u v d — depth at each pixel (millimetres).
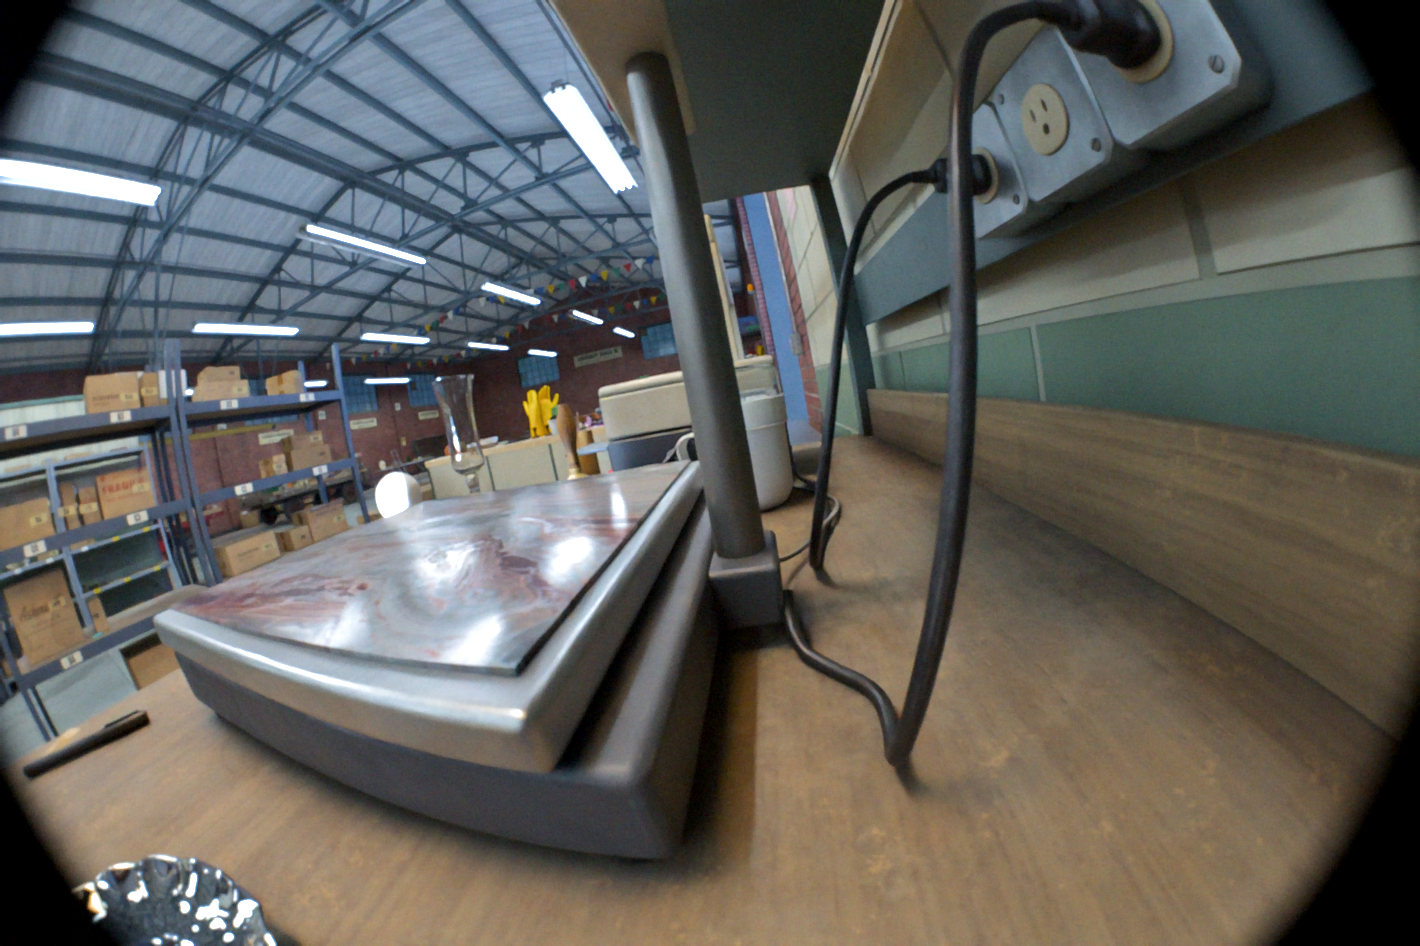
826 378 1604
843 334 254
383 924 62
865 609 239
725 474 227
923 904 66
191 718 135
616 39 183
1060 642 151
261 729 119
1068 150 146
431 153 6761
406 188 8286
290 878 64
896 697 159
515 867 97
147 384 1068
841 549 335
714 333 221
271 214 6128
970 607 207
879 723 147
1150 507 160
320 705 95
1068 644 147
